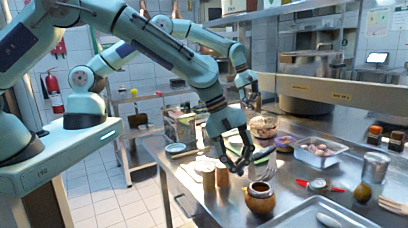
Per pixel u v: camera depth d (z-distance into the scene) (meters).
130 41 0.571
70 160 0.825
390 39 3.342
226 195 0.798
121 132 1.101
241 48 1.126
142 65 3.784
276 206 0.731
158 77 3.959
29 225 0.999
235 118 0.636
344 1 0.679
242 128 0.643
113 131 1.044
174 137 1.296
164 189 1.408
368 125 1.249
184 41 4.018
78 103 0.984
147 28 0.562
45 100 3.258
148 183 2.467
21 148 0.714
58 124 1.059
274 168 0.893
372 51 3.564
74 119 0.971
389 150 0.971
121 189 2.389
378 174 0.796
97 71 1.014
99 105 1.033
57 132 0.954
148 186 2.413
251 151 0.654
